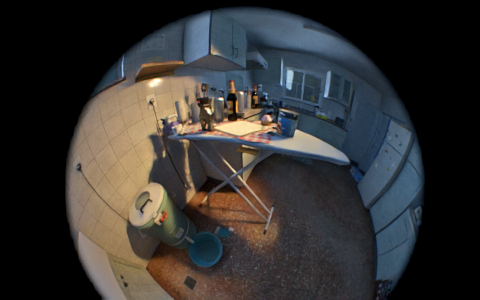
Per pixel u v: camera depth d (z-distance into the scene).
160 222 0.421
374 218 0.689
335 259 0.646
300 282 0.581
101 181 0.193
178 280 0.571
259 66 0.798
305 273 0.633
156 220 0.405
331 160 0.321
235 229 0.977
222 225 1.002
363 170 1.777
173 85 0.426
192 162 1.065
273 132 0.427
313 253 0.754
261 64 0.710
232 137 0.374
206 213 1.089
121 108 0.168
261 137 0.373
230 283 0.625
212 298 0.509
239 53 0.438
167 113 0.544
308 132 1.732
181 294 0.476
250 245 0.869
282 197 1.234
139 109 0.306
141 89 0.218
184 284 0.557
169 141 0.693
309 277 0.596
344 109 1.181
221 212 1.103
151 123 0.459
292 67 1.064
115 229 0.302
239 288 0.595
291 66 1.051
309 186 1.357
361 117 0.941
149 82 0.232
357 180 1.463
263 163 1.702
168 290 0.464
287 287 0.570
